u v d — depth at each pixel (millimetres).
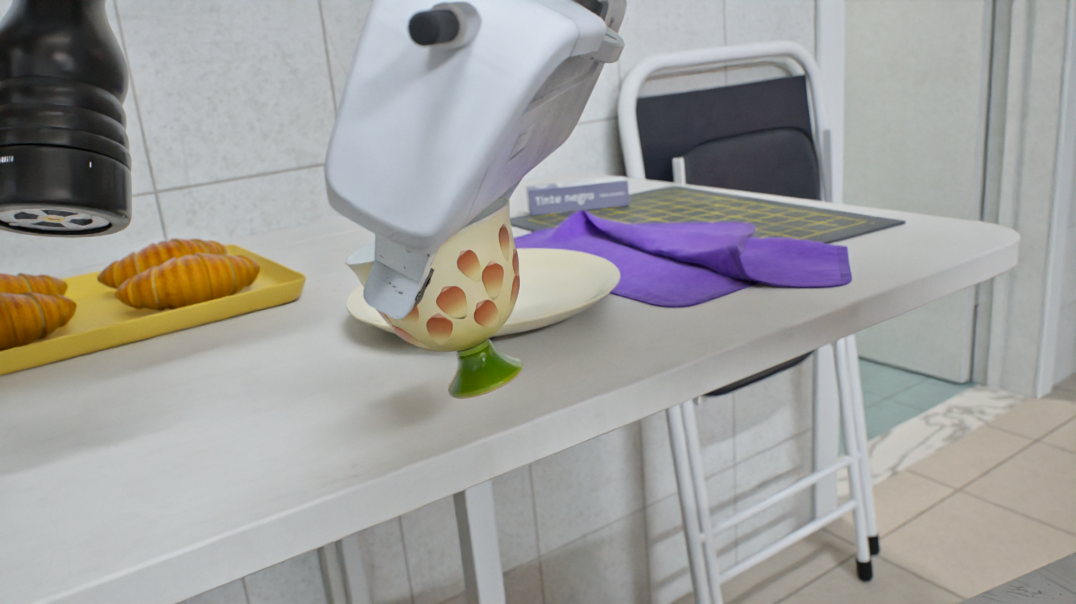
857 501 1386
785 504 1533
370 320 506
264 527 333
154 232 849
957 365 2096
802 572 1456
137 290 604
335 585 1010
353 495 352
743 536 1483
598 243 704
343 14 911
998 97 1901
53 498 364
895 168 2102
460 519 656
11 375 527
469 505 641
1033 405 1968
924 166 2039
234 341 553
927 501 1628
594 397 417
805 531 1321
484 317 325
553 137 350
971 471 1717
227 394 464
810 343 503
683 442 1168
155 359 532
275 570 997
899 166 2092
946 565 1435
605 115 1133
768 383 1436
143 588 311
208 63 845
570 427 411
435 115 219
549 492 1211
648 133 1145
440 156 221
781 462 1501
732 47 1188
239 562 330
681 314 524
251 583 983
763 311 516
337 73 920
